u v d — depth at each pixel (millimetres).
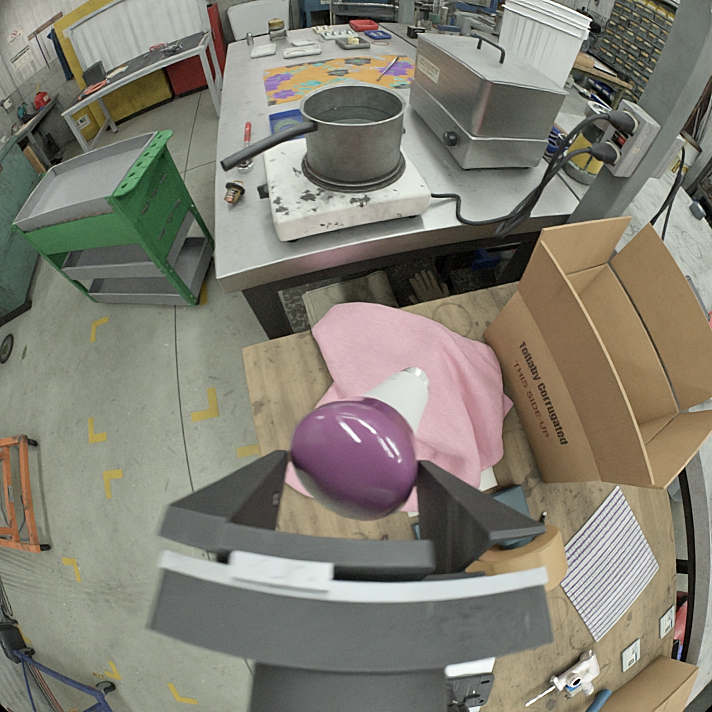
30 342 1395
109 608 878
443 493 119
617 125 261
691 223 556
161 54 1550
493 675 290
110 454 1180
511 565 235
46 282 1567
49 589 840
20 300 1367
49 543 958
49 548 925
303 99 367
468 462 395
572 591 351
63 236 873
